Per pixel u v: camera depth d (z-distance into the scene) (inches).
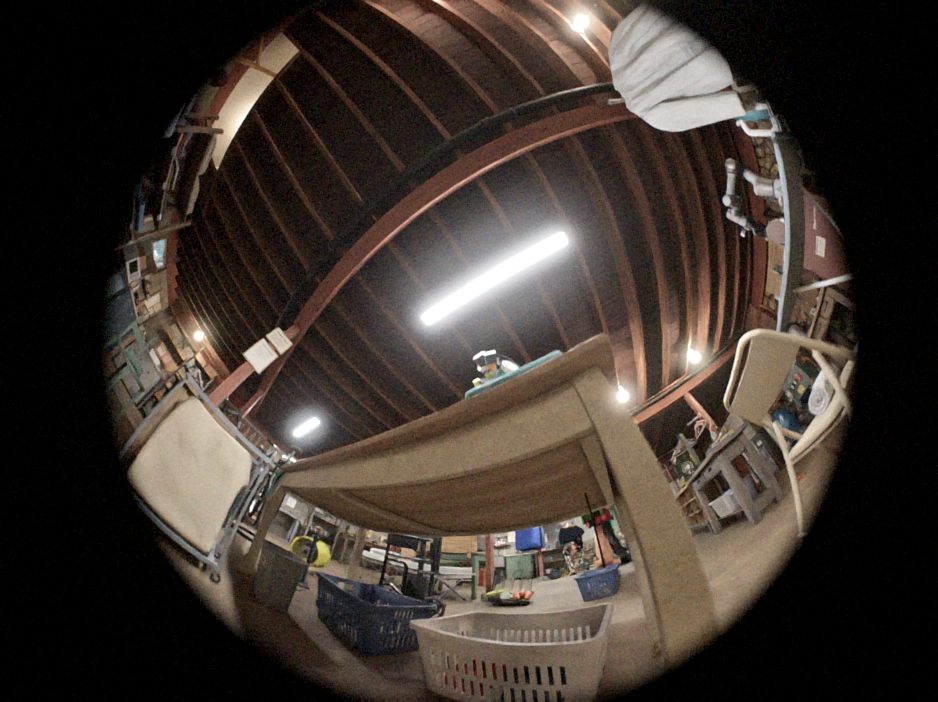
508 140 35.03
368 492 20.00
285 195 45.48
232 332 71.41
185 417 10.67
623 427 8.94
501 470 14.56
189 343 62.78
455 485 16.40
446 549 87.71
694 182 34.97
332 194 49.10
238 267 55.20
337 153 41.36
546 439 11.61
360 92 29.26
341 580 20.66
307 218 52.11
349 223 45.57
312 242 57.13
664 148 35.45
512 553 183.27
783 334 5.50
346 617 10.02
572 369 13.65
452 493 17.66
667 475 157.17
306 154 38.77
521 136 34.24
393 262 63.37
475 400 15.70
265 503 35.13
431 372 86.94
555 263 63.37
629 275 56.86
